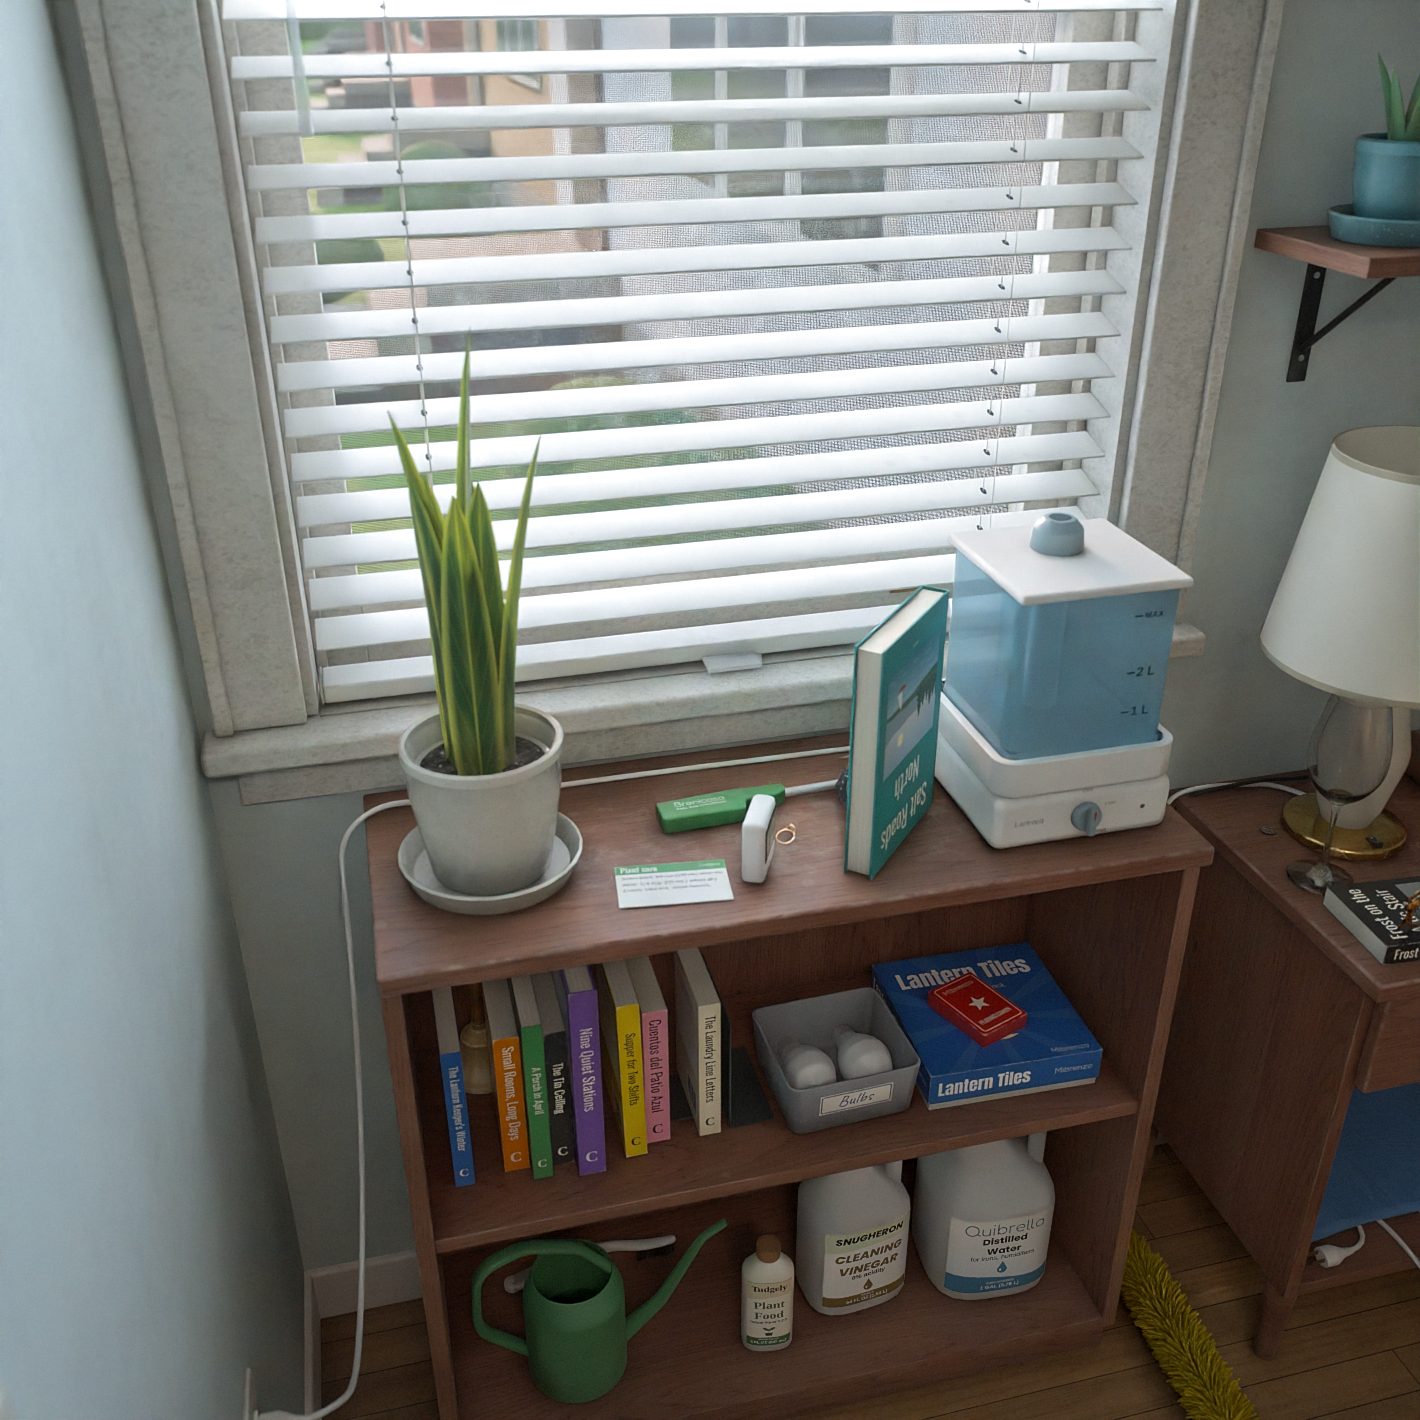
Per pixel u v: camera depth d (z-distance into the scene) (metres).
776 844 1.371
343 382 1.298
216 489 1.280
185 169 1.157
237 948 1.497
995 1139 1.508
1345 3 1.357
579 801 1.444
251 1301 1.290
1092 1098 1.542
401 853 1.315
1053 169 1.468
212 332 1.219
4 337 0.807
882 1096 1.496
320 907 1.525
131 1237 0.846
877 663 1.217
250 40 1.225
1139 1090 1.534
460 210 1.292
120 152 1.133
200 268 1.193
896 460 1.493
